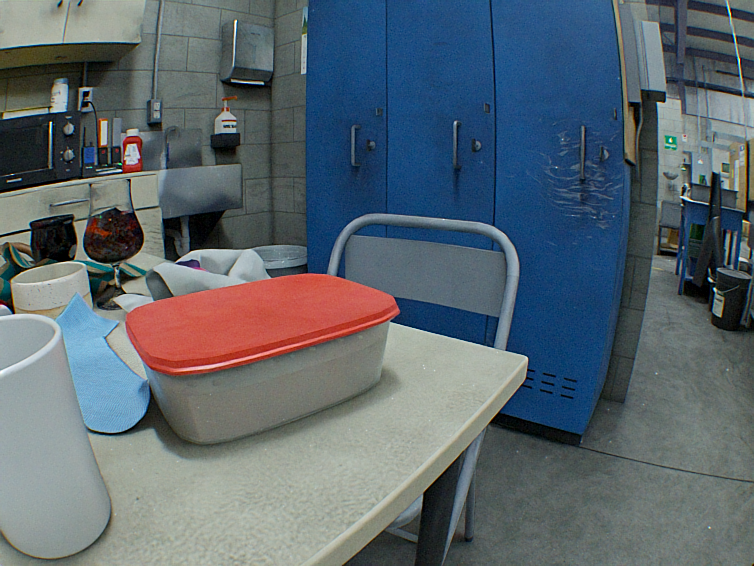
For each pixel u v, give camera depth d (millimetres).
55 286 362
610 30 951
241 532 172
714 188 2603
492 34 1193
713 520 787
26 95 1329
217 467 218
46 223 545
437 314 1535
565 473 1193
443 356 365
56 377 136
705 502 875
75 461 140
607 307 1151
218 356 216
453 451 256
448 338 403
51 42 1132
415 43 1361
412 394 305
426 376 331
